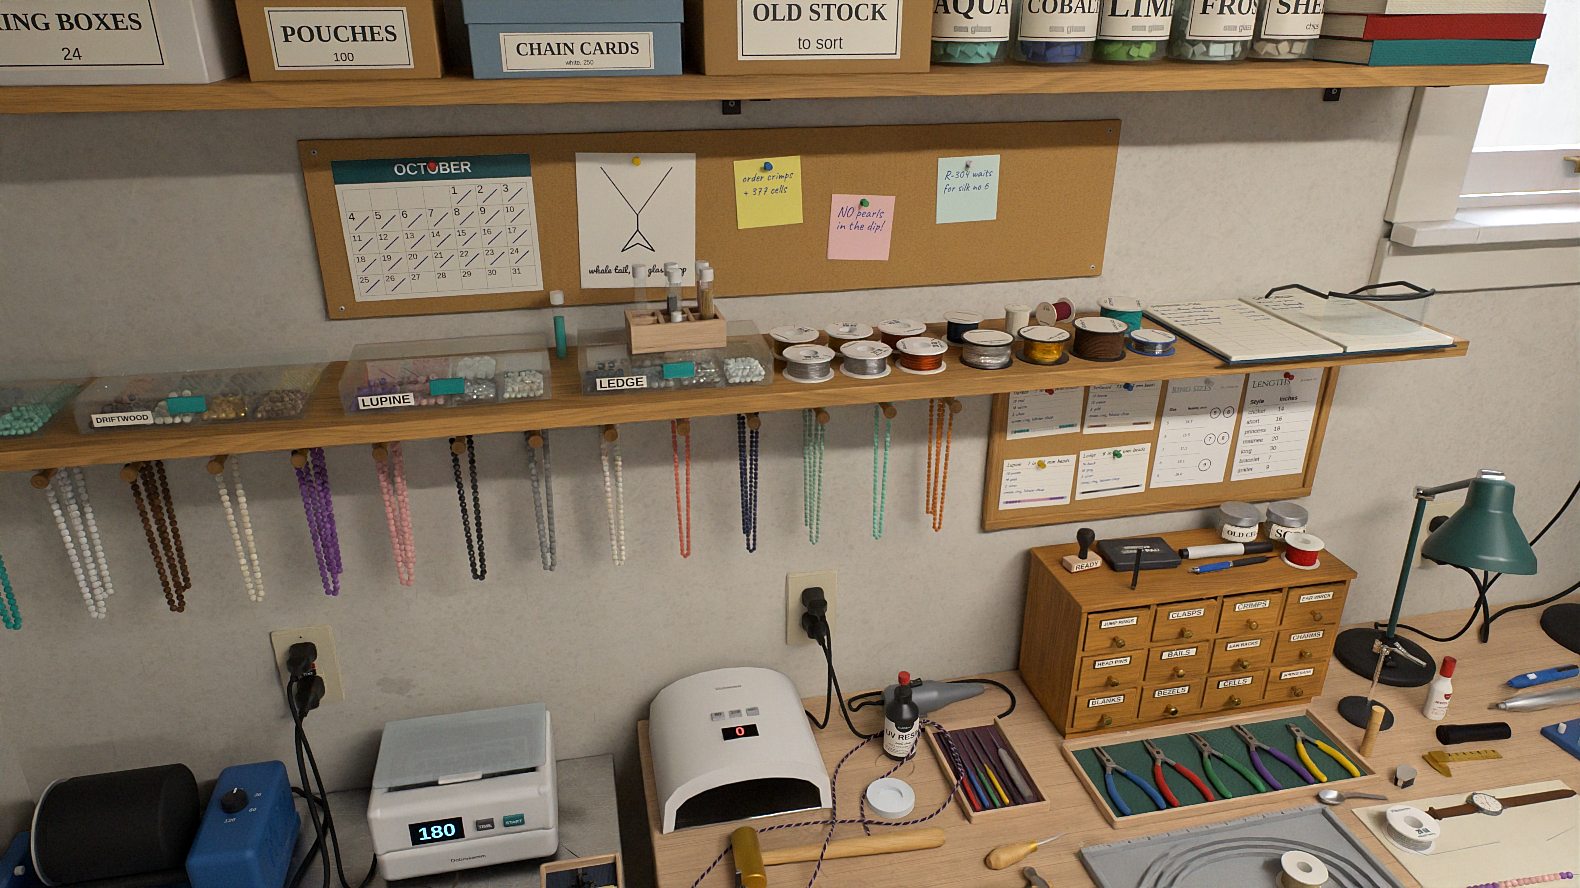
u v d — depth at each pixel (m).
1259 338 1.203
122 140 1.022
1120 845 1.205
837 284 1.230
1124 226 1.290
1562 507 1.550
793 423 1.302
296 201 1.077
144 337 1.099
